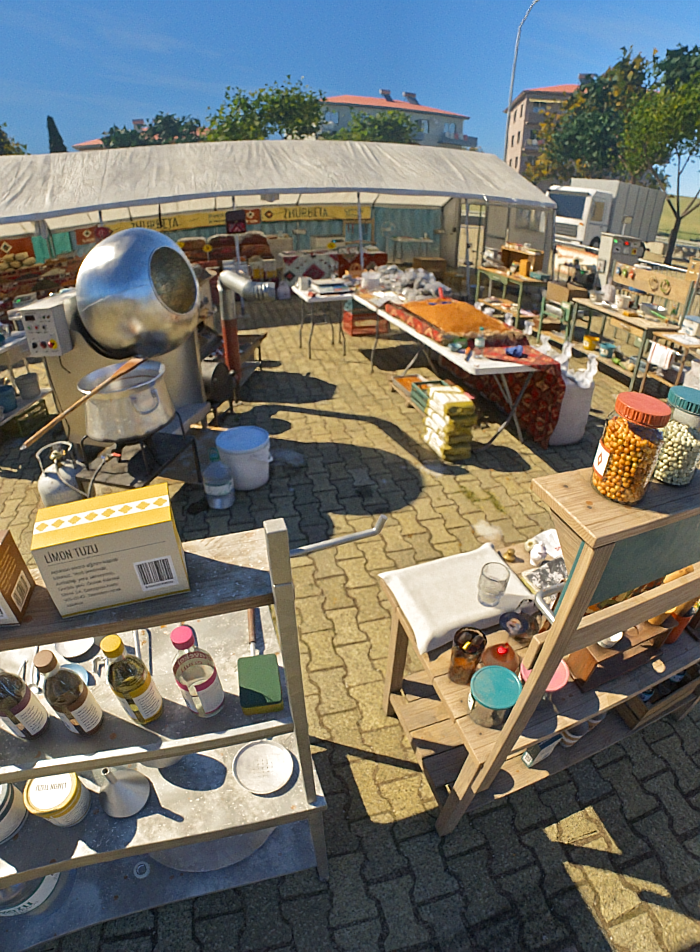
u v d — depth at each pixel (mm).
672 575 1366
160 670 1106
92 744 640
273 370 5091
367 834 1444
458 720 1063
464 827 1449
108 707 698
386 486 3226
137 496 491
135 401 2482
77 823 776
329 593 2426
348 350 5659
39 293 7321
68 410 2148
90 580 460
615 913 1190
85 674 1065
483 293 9050
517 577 1397
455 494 3148
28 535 2773
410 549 2708
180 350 3497
